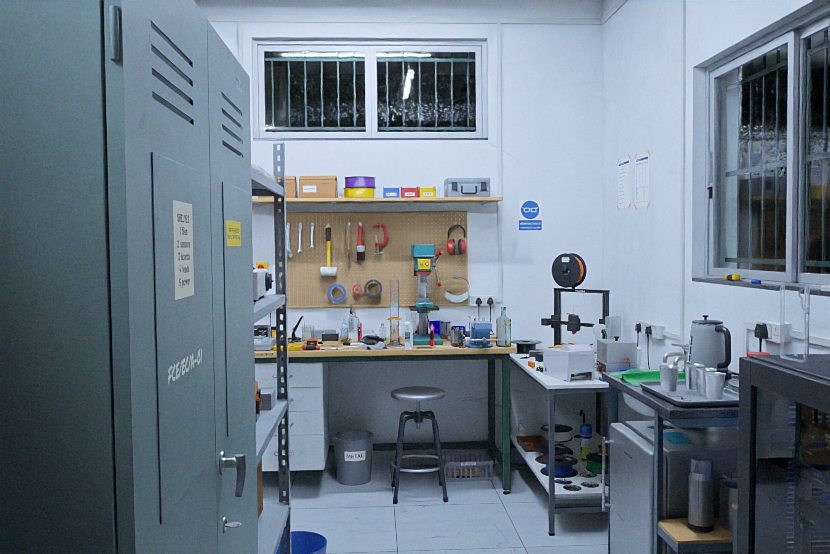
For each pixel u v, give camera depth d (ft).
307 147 15.405
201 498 3.903
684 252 11.668
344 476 14.483
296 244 15.475
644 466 8.698
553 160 15.694
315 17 15.260
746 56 10.096
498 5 15.498
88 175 2.747
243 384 5.161
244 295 5.243
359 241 15.348
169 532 3.289
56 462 2.784
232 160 4.885
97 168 2.748
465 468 14.663
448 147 15.563
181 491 3.475
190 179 3.719
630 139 14.065
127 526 2.814
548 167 15.694
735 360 10.067
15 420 2.769
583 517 12.680
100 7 2.727
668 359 12.367
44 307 2.758
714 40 10.568
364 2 15.346
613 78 15.007
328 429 15.102
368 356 13.644
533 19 15.504
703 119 11.336
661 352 12.666
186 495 3.594
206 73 4.137
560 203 15.740
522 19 15.491
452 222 15.583
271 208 15.416
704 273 11.424
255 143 15.344
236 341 4.917
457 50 15.751
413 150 15.526
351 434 15.147
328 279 15.491
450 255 15.609
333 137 15.686
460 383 15.782
